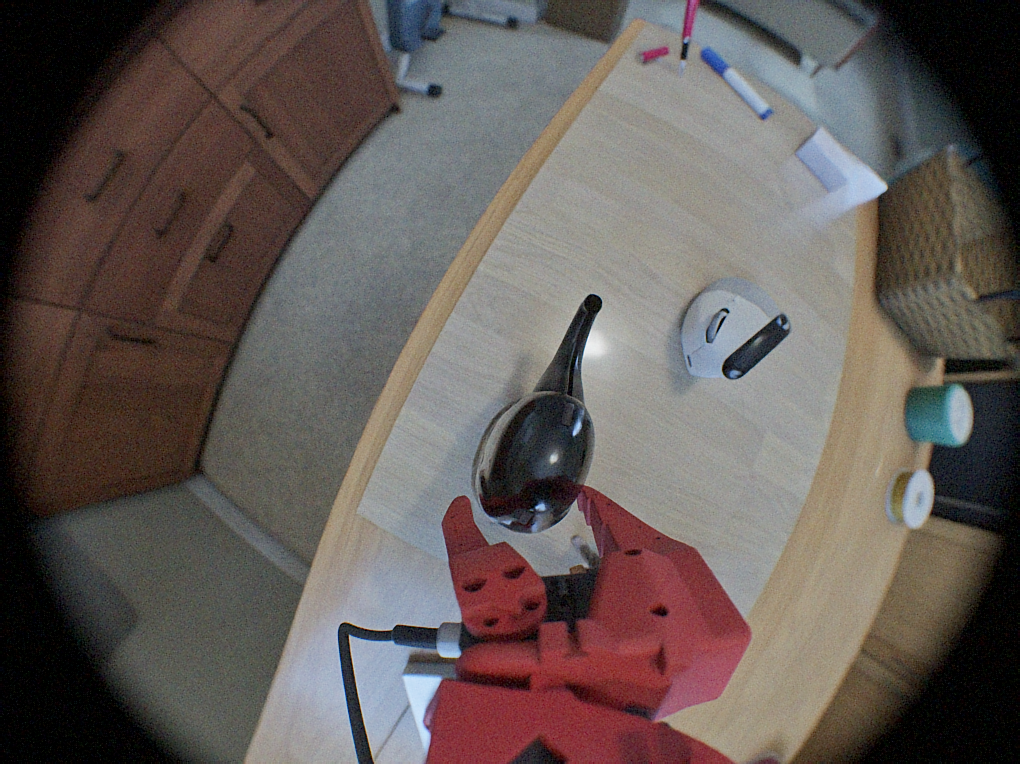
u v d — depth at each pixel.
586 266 0.240
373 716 0.198
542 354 0.233
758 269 0.249
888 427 0.247
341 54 0.629
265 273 0.885
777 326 0.170
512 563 0.069
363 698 0.200
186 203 0.494
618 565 0.064
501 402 0.229
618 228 0.244
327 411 0.952
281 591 0.717
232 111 0.473
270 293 0.975
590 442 0.112
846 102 1.260
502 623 0.054
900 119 1.307
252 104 0.509
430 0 0.798
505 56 1.117
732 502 0.229
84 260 0.337
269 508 0.909
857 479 0.239
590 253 0.241
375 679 0.204
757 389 0.238
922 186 0.210
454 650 0.065
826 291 0.253
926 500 0.217
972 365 0.702
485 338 0.232
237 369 0.946
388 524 0.218
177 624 0.418
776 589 0.225
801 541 0.231
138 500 0.603
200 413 0.803
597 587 0.059
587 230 0.243
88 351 0.396
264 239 0.812
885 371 0.253
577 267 0.240
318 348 0.968
